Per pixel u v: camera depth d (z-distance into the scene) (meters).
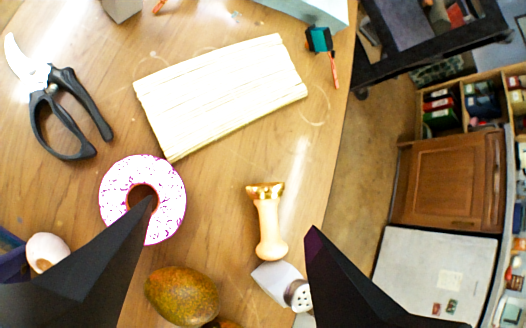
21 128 0.197
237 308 0.314
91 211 0.239
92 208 0.240
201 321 0.218
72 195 0.229
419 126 1.797
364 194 1.475
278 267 0.301
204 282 0.241
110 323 0.059
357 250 1.437
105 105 0.250
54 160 0.220
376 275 1.428
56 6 0.206
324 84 0.401
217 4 0.318
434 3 1.268
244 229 0.325
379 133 1.578
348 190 1.410
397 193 1.602
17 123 0.193
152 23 0.275
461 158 1.140
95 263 0.051
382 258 1.439
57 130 0.221
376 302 0.070
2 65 0.174
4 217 0.181
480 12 1.258
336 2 0.368
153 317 0.262
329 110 0.402
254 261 0.330
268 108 0.338
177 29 0.291
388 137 1.627
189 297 0.218
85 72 0.237
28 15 0.185
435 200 1.245
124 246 0.064
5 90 0.181
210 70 0.303
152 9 0.269
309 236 0.111
